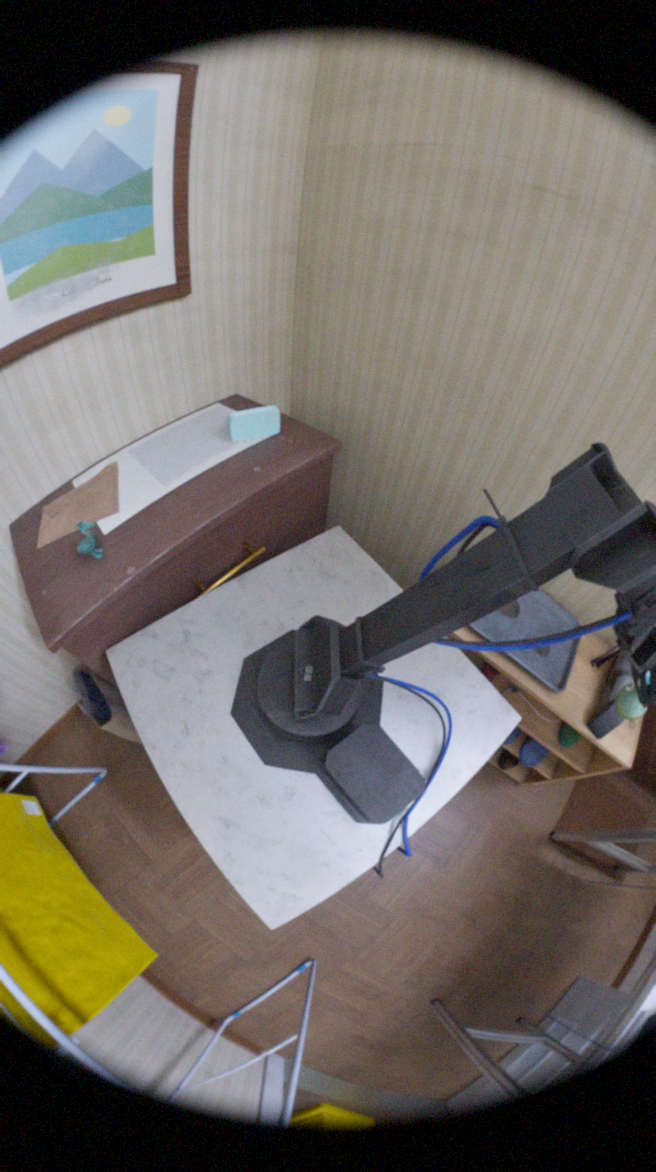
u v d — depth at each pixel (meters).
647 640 0.335
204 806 0.334
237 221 0.423
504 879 0.753
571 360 0.431
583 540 0.140
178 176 0.240
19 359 0.315
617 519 0.125
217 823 0.323
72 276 0.281
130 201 0.234
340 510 1.215
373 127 0.222
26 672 0.682
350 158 0.314
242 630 0.488
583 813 0.877
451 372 0.624
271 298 0.667
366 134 0.244
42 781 0.760
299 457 0.645
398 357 0.679
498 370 0.550
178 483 0.571
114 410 0.568
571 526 0.148
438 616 0.211
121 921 0.334
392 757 0.353
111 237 0.274
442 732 0.424
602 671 0.681
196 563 0.575
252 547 0.657
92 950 0.200
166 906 0.615
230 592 0.524
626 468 0.476
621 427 0.438
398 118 0.184
